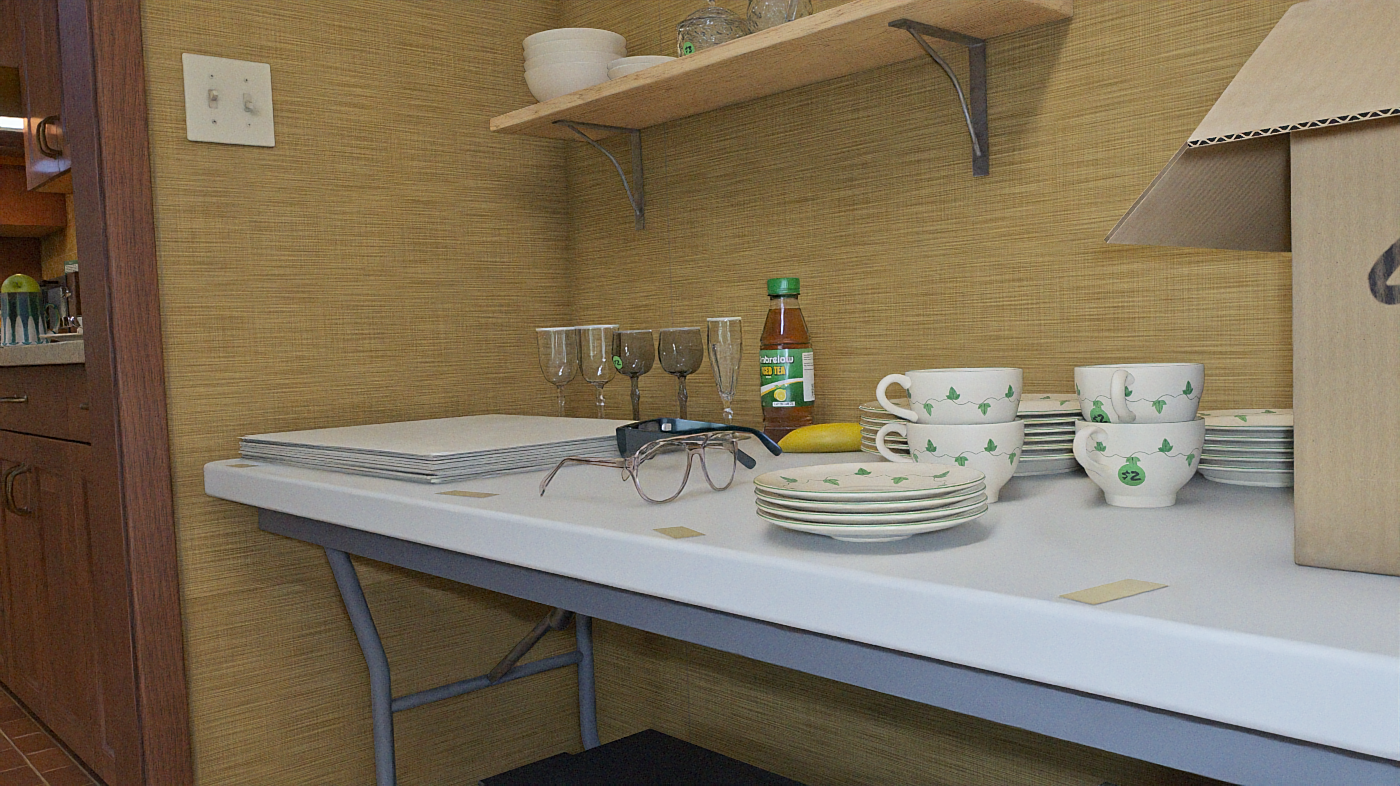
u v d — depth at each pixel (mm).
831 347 1473
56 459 2158
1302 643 462
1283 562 611
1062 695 595
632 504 928
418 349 1705
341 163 1618
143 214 1426
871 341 1422
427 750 1726
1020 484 953
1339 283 574
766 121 1531
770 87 1471
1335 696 449
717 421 1646
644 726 1827
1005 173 1263
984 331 1298
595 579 820
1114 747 575
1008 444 839
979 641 574
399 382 1685
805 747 1559
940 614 592
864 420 1119
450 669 1751
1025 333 1258
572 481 1099
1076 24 1187
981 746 1341
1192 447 791
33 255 4592
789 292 1373
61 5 1471
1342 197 570
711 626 800
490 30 1780
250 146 1530
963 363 1322
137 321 1424
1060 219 1217
